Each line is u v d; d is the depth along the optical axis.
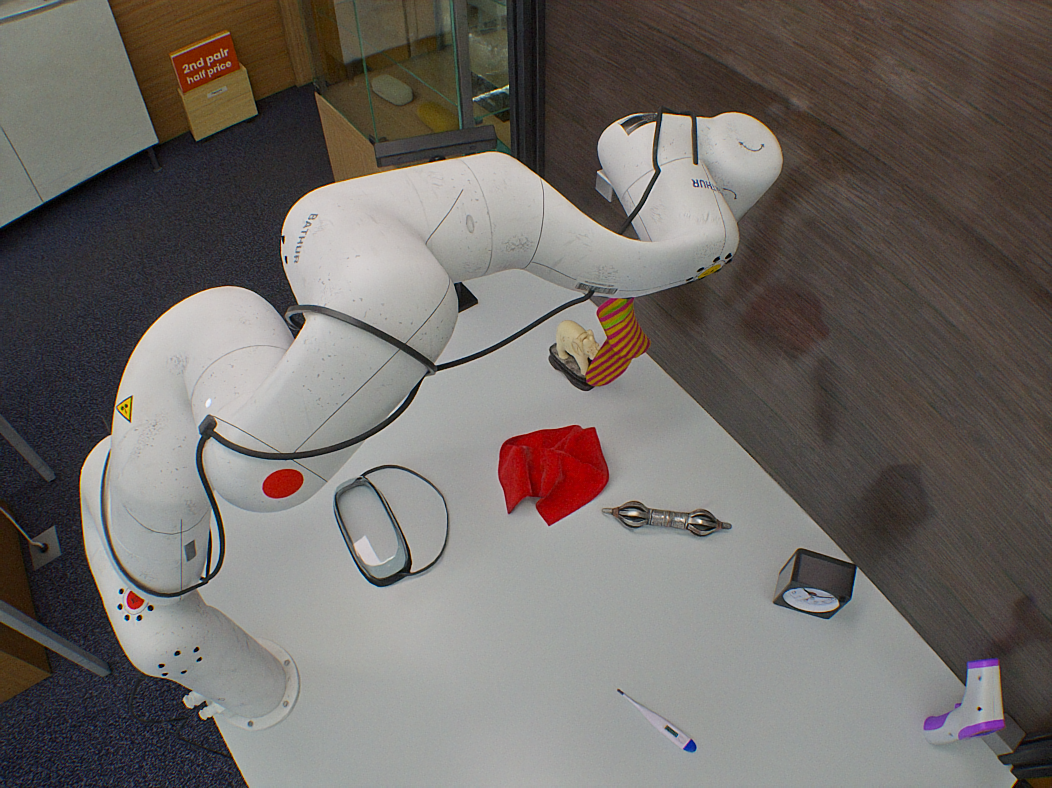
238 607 0.849
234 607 0.849
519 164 0.443
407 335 0.368
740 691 0.779
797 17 0.543
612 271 0.466
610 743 0.749
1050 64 0.373
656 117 0.504
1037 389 0.509
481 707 0.778
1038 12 0.364
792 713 0.757
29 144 2.212
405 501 0.947
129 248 2.430
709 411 1.023
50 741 1.334
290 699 0.768
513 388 1.061
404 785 0.718
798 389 0.823
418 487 0.960
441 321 0.378
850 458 0.793
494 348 0.469
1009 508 0.591
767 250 0.753
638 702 0.778
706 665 0.802
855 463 0.789
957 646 0.741
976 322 0.544
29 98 2.095
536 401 1.046
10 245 2.519
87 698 1.411
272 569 0.884
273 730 0.752
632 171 0.505
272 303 2.209
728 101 0.681
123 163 2.832
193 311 0.435
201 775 1.325
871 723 0.738
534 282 1.197
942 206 0.520
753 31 0.597
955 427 0.621
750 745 0.737
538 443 0.990
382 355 0.367
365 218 0.378
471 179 0.425
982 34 0.402
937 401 0.630
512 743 0.751
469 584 0.874
